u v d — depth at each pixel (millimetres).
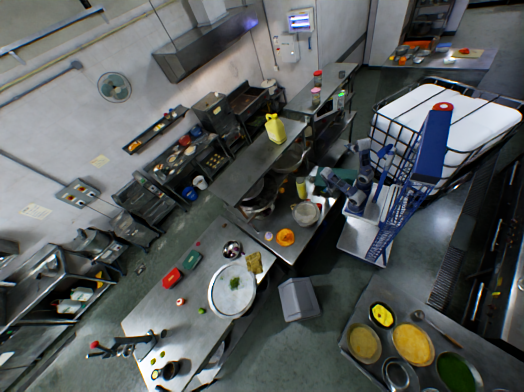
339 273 2546
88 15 2381
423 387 1278
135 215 3559
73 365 2781
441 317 1448
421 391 1271
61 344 3015
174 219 3915
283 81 4579
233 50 3998
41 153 2554
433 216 2641
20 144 2390
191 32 3108
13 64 2126
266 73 4724
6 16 1982
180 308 1962
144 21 2788
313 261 2722
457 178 2287
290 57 3821
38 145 2505
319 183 2299
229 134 4030
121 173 3362
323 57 3751
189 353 1711
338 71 2499
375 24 4400
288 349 2233
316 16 3133
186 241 3516
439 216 2620
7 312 2592
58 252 2996
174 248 3498
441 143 1063
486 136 1915
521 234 1657
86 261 3515
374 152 2890
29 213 2699
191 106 3812
